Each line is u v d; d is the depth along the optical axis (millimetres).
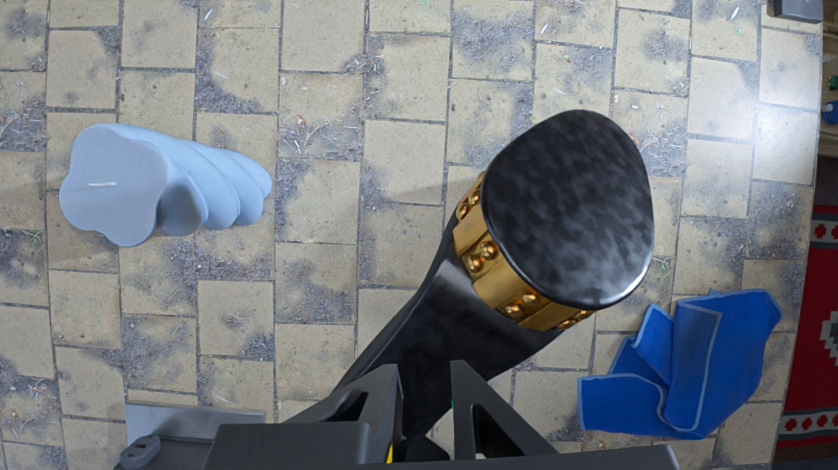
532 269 157
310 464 78
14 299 457
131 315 461
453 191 456
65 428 472
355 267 461
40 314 459
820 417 1450
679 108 453
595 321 472
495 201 165
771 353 481
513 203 168
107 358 465
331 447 81
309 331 467
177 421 463
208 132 445
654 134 455
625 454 73
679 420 465
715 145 457
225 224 371
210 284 460
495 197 166
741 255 469
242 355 468
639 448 74
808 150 460
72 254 454
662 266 468
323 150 449
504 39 443
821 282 1401
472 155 453
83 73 437
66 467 477
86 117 441
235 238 456
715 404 462
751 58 449
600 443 486
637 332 474
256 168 425
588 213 181
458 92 447
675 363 462
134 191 253
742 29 446
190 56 438
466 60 444
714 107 453
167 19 434
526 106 449
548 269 159
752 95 453
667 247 466
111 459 476
